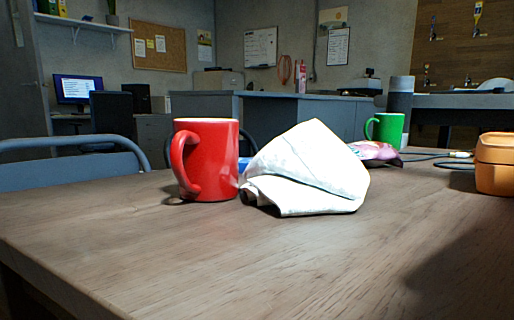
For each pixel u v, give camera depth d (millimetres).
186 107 2567
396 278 260
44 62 4103
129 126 3853
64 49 4231
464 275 266
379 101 1188
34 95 3246
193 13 5449
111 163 965
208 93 2409
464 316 214
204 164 433
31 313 474
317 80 4906
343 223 380
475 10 3494
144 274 260
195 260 285
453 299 232
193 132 419
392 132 969
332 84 4785
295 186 431
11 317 457
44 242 317
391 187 552
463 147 3886
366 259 291
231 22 5578
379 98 1186
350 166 432
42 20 3957
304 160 433
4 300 454
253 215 403
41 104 3221
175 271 266
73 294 250
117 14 4609
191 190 430
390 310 219
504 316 214
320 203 397
